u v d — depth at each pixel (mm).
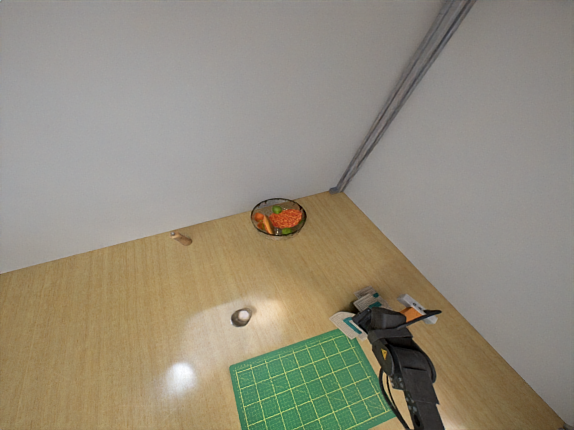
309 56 411
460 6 385
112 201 624
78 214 629
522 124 398
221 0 296
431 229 695
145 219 781
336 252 884
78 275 805
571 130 349
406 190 722
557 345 501
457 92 471
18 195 493
